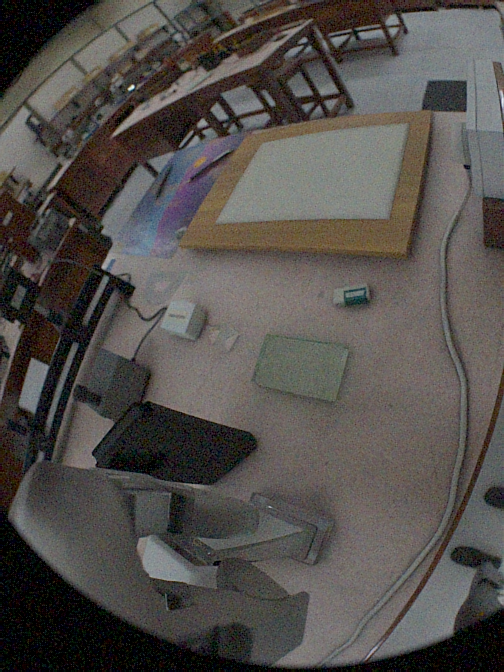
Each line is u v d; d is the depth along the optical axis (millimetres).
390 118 484
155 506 102
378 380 332
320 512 289
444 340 319
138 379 463
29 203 3016
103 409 404
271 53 1352
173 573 235
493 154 238
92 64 3075
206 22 4418
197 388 432
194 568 240
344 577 241
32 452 456
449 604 661
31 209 3065
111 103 3409
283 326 416
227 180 600
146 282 611
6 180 2471
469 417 272
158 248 647
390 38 2225
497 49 1894
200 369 445
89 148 3079
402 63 2275
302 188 486
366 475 290
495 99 231
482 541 755
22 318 432
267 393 382
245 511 126
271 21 2401
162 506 106
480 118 228
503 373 275
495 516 783
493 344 292
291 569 265
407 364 326
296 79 2918
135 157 2512
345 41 2733
